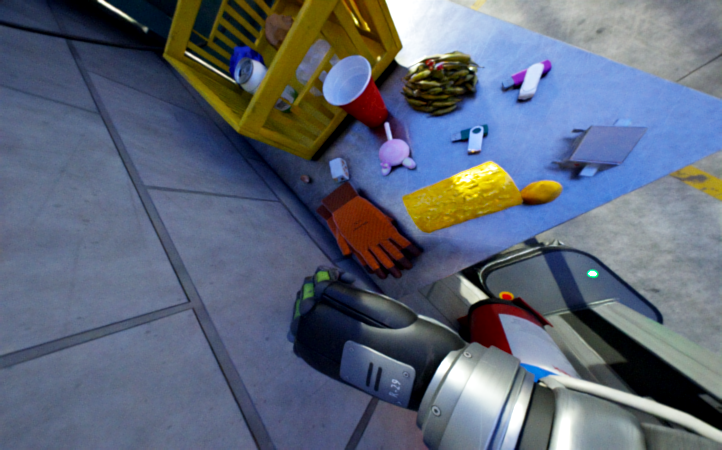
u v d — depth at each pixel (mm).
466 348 94
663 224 735
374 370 100
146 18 572
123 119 338
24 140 213
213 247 252
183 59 432
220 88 466
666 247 735
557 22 840
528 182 265
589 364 477
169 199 268
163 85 555
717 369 361
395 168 355
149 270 190
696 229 701
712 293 692
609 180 229
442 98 291
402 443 208
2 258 141
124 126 326
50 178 200
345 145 404
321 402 192
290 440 159
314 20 234
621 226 787
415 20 323
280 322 229
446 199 242
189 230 250
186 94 609
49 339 127
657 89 209
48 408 110
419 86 295
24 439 100
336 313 120
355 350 106
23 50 320
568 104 242
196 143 422
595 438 63
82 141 255
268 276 269
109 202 217
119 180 245
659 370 400
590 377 447
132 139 314
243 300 223
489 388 74
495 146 281
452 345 97
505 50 269
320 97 412
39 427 105
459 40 294
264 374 182
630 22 744
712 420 304
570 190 246
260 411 161
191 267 216
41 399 111
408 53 332
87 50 447
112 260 179
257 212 365
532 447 62
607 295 651
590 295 671
